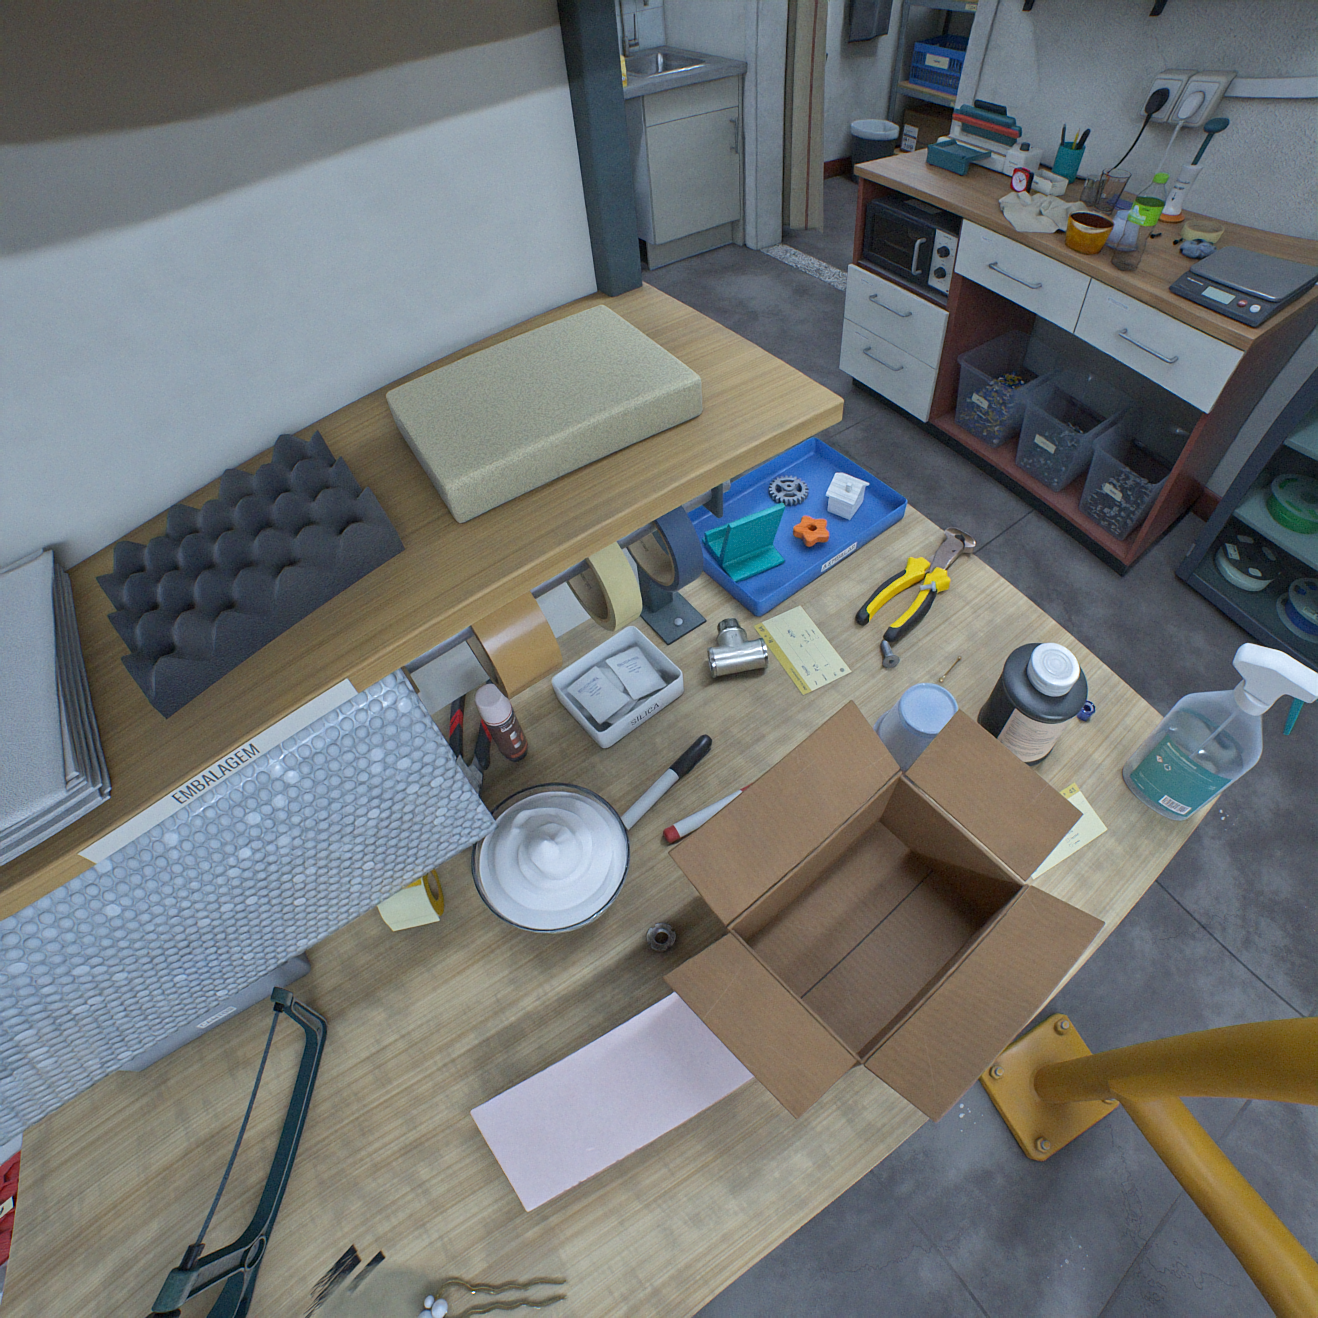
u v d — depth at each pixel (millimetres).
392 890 547
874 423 2428
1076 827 678
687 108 2587
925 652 811
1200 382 1407
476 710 806
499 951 654
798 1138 543
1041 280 1607
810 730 766
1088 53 1667
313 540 359
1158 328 1421
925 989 560
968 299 1919
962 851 602
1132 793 692
